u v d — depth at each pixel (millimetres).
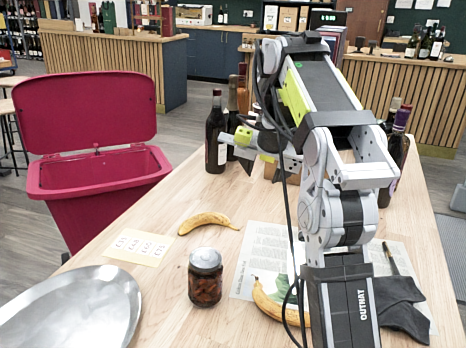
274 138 610
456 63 3207
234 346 656
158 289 775
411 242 949
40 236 2281
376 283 770
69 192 1440
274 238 946
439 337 686
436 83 3311
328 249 422
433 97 3383
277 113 515
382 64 3411
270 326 698
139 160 1872
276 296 766
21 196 2705
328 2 5090
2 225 2374
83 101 1665
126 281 776
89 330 673
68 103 1643
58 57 4833
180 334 676
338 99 432
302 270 441
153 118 1849
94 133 1763
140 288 776
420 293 778
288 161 653
